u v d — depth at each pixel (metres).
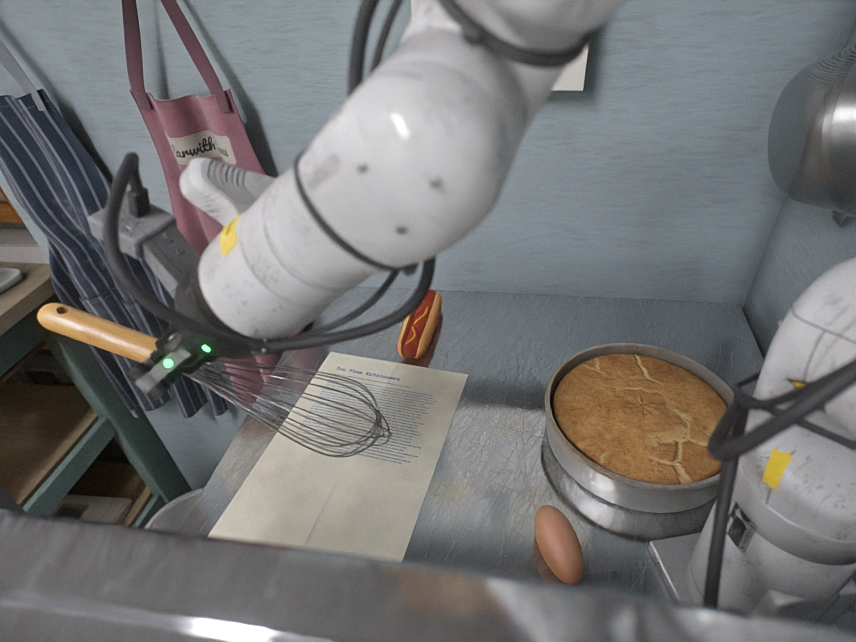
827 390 0.196
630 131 0.743
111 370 1.230
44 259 1.263
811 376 0.298
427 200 0.192
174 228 0.355
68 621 0.202
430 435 0.651
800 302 0.303
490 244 0.895
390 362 0.758
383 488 0.598
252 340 0.321
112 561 0.219
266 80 0.786
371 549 0.543
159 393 0.346
